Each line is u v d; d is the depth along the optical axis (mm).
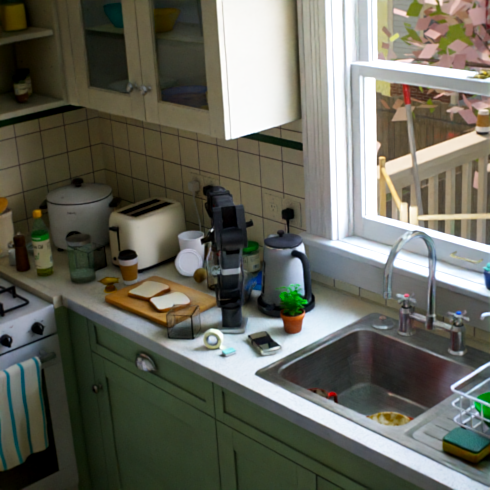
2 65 3491
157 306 2961
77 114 3772
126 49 3024
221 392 2679
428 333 2746
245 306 2998
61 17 3249
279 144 3085
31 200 3717
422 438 2257
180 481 3005
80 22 3178
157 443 3046
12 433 3067
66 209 3455
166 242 3345
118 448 3257
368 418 2342
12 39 3179
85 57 3220
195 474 2925
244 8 2714
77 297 3138
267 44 2806
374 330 2787
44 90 3430
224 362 2661
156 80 2958
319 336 2776
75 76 3296
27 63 3467
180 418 2883
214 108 2780
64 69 3327
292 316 2791
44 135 3692
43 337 3174
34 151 3677
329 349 2734
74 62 3272
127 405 3123
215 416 2741
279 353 2692
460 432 2209
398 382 2757
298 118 2963
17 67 3530
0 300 3206
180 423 2906
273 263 2878
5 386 3012
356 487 2353
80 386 3321
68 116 3746
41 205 3549
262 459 2621
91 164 3870
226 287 2783
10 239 3520
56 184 3778
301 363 2663
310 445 2457
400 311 2728
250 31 2749
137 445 3149
